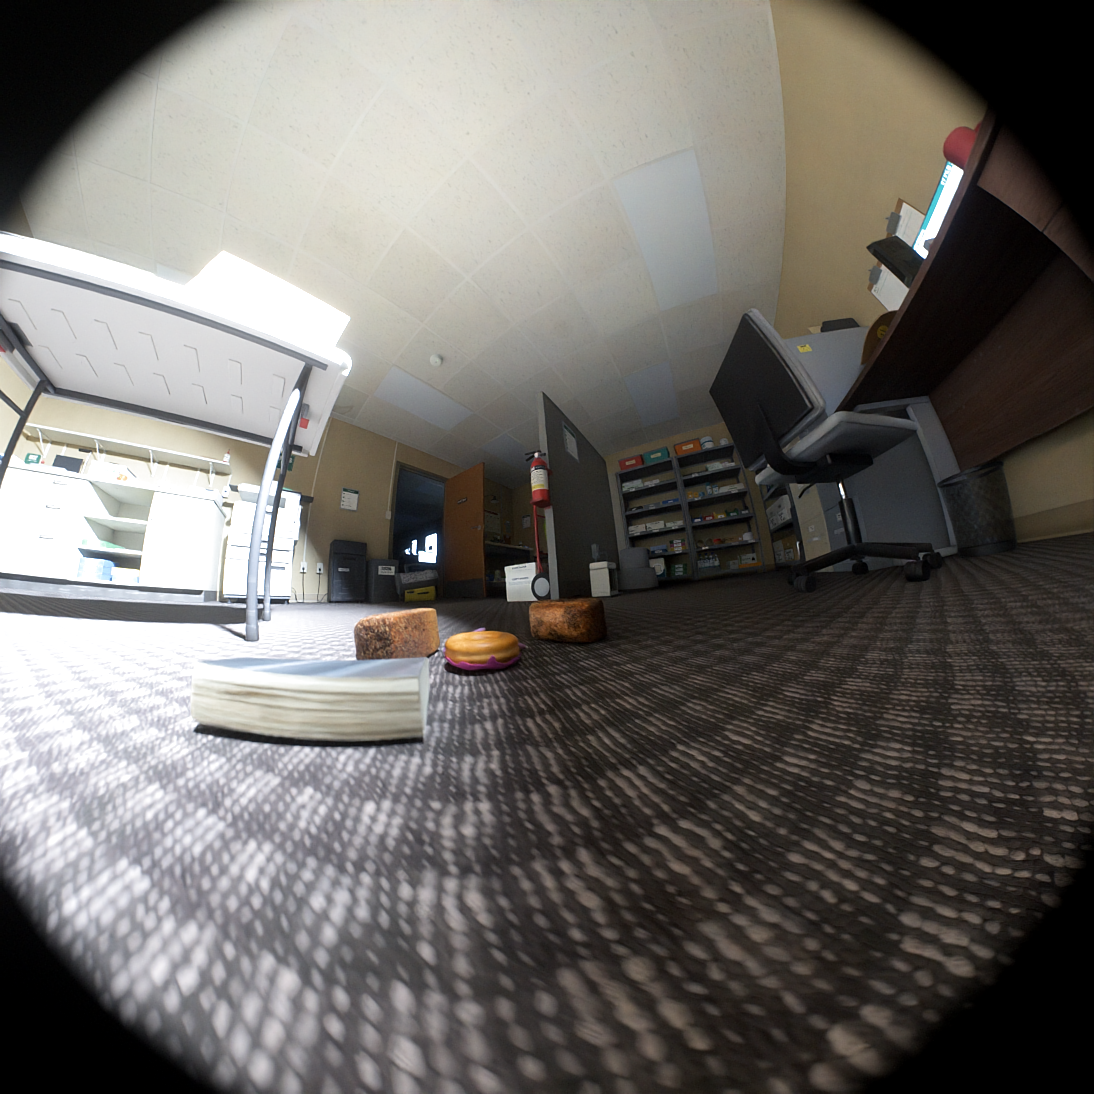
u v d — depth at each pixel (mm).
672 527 3086
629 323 1700
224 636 275
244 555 1229
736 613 434
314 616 792
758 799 51
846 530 456
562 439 1779
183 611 439
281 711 89
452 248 985
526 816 70
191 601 864
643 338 1851
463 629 589
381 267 980
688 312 1482
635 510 3416
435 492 5314
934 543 330
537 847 54
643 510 3346
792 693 112
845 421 312
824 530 918
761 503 2729
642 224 822
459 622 727
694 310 1448
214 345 212
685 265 1061
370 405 2407
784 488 2005
